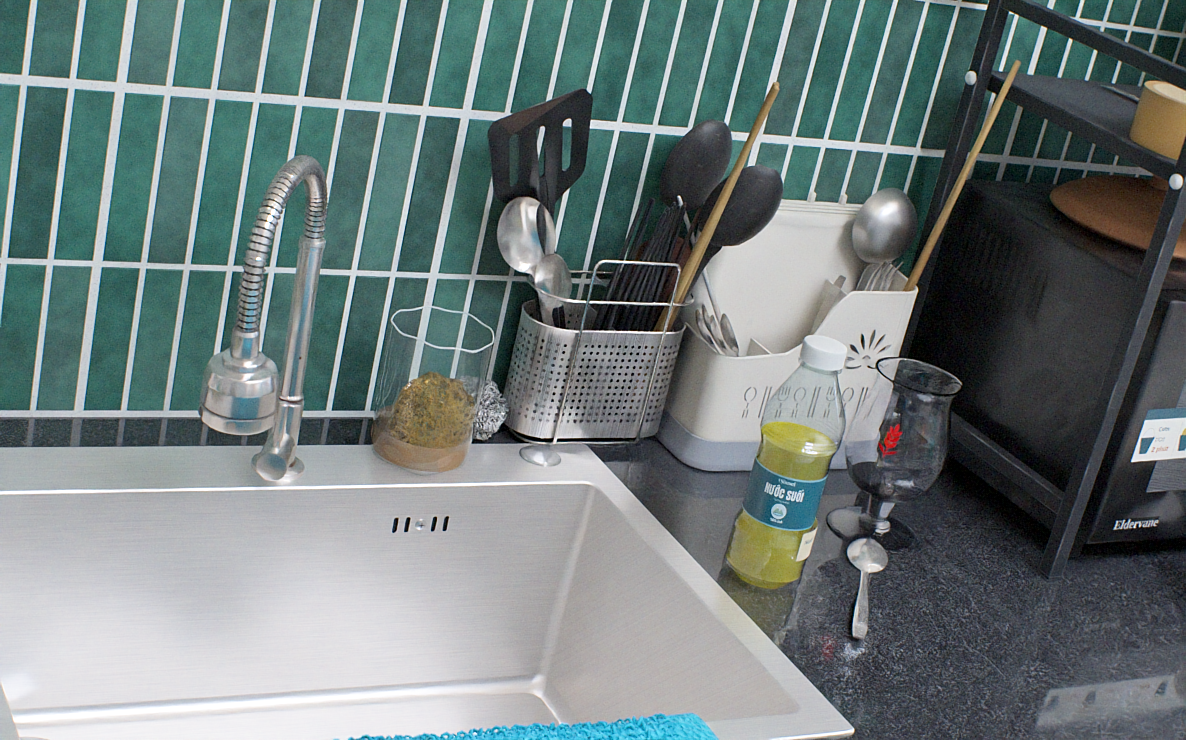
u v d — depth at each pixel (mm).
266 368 1424
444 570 1675
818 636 1538
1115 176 1860
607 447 1790
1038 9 1736
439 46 1615
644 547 1626
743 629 1516
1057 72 1927
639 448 1804
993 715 1480
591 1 1659
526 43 1649
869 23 1799
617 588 1663
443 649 1710
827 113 1822
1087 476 1692
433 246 1695
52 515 1484
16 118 1480
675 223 1705
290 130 1587
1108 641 1641
